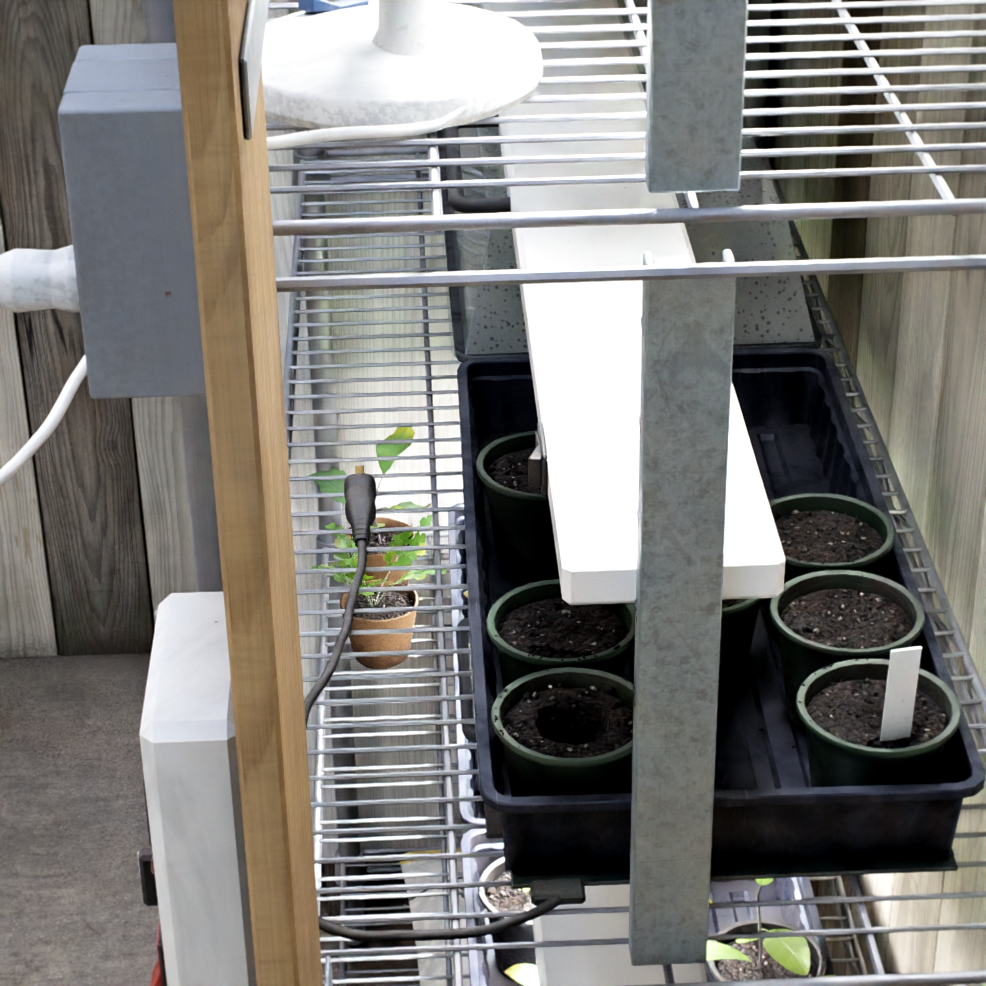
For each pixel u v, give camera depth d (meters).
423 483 2.473
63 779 3.047
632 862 1.184
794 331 1.720
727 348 1.031
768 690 1.420
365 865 2.650
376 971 2.493
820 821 1.262
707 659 1.115
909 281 1.713
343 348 2.388
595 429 1.235
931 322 1.645
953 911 1.641
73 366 3.071
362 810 2.689
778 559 1.121
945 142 1.583
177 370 0.868
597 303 1.373
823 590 1.394
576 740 1.303
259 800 0.916
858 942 1.883
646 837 1.168
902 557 1.448
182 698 0.946
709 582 1.092
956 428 1.581
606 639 1.348
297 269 1.998
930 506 1.669
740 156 0.985
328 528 2.224
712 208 0.980
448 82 1.067
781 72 1.128
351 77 1.069
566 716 1.295
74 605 3.259
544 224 0.978
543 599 1.391
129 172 0.827
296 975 0.964
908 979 1.202
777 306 1.714
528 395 1.704
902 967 1.826
